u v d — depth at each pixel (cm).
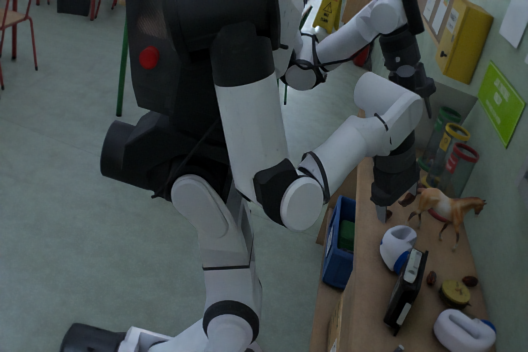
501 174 120.5
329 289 189.7
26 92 299.1
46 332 162.8
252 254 114.2
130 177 94.8
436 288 109.3
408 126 79.2
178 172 91.4
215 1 57.5
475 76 162.2
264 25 60.0
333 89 448.7
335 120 389.0
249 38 59.8
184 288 200.6
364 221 125.0
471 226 132.2
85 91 320.6
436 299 105.9
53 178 235.6
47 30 396.0
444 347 93.7
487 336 90.4
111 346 125.9
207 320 110.8
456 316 93.6
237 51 60.0
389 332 93.9
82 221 216.3
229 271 105.0
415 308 101.7
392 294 98.0
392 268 109.0
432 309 102.7
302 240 248.8
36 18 414.3
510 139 119.4
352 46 108.5
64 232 207.1
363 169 149.0
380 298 101.8
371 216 127.9
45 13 430.5
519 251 99.5
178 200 92.9
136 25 76.1
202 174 93.3
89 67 353.9
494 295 105.6
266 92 63.4
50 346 158.7
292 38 75.4
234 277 105.8
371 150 78.6
